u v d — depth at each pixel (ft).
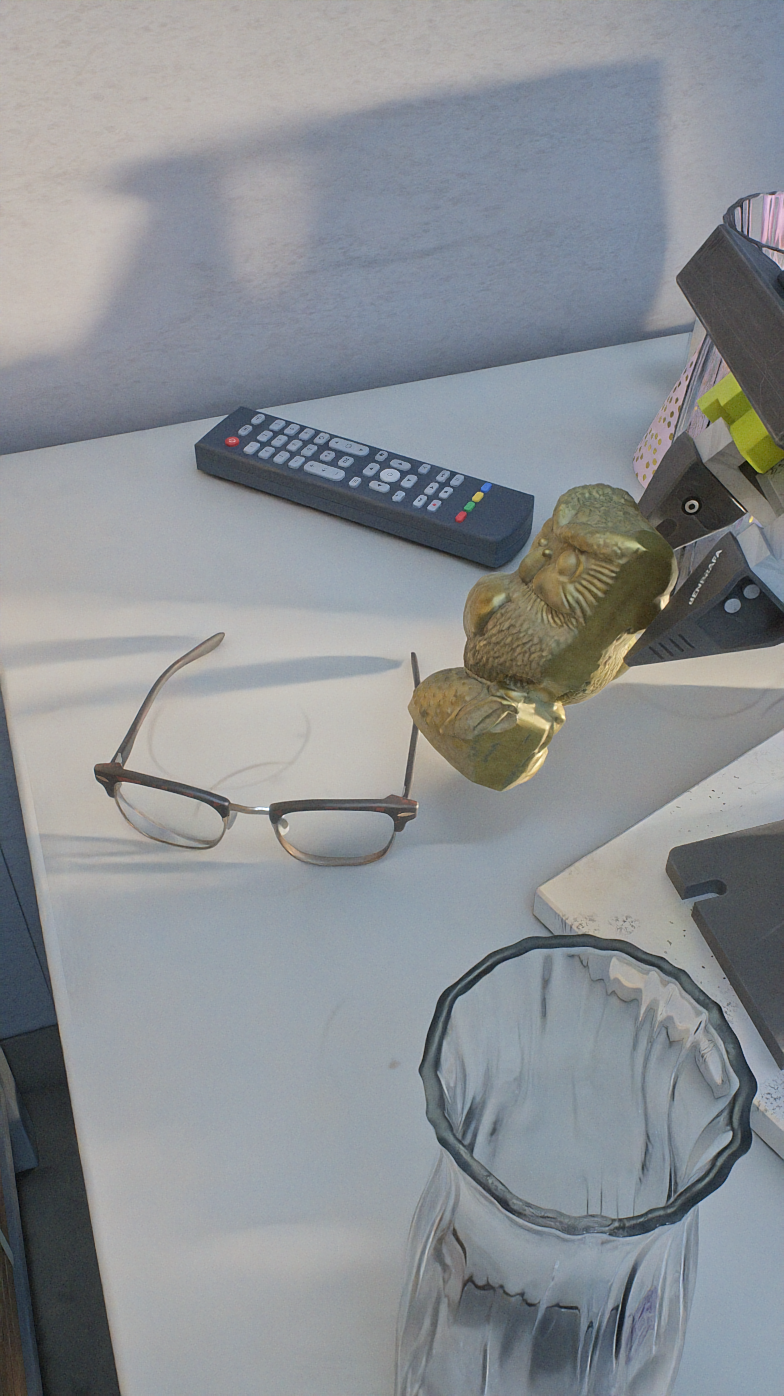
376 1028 1.621
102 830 1.860
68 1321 3.675
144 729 2.010
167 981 1.673
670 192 2.739
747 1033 1.545
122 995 1.658
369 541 2.362
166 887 1.785
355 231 2.564
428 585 2.268
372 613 2.213
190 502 2.455
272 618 2.204
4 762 3.210
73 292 2.459
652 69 2.539
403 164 2.503
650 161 2.674
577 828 1.859
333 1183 1.474
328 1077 1.572
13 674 2.104
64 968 1.689
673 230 2.805
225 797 1.748
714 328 1.416
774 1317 1.365
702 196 2.771
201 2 2.192
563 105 2.529
